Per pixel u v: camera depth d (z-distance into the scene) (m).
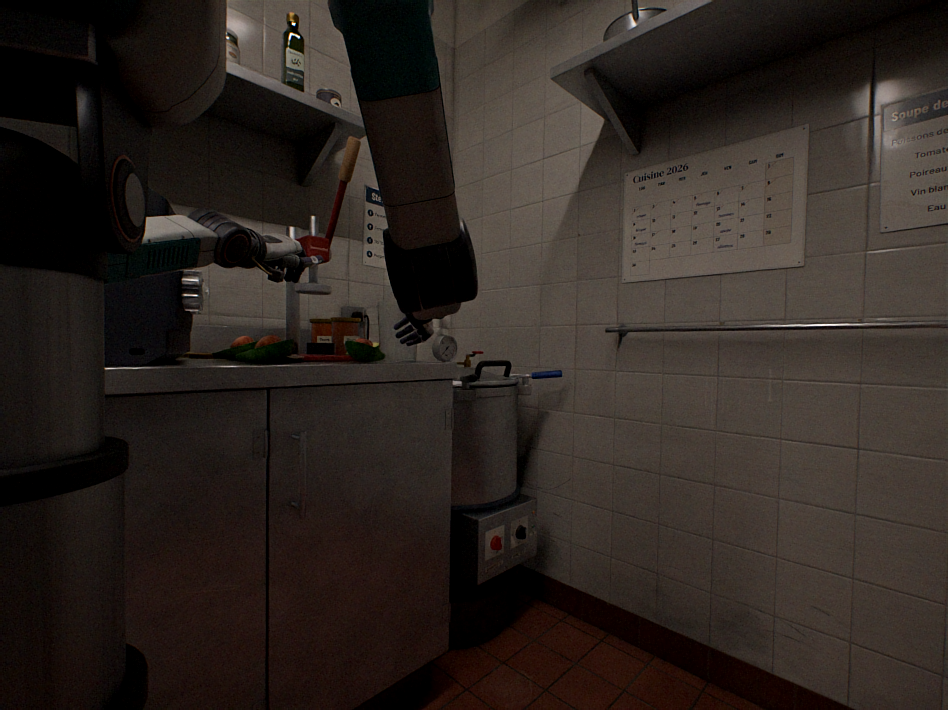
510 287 1.767
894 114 1.000
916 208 0.977
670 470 1.347
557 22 1.607
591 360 1.526
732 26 1.035
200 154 1.300
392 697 1.142
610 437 1.480
